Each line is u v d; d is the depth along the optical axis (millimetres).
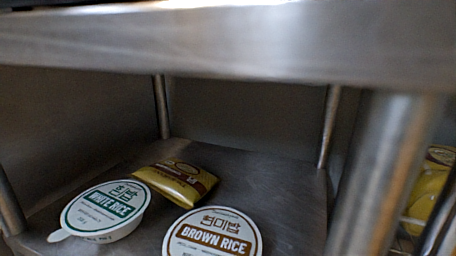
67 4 211
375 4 79
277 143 685
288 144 672
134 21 120
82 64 147
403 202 117
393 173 109
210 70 113
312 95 596
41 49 157
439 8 74
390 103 101
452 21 74
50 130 484
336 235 142
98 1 196
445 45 76
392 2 77
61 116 501
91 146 581
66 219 366
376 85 89
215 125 748
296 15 90
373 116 108
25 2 218
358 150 119
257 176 559
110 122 625
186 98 754
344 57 89
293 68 98
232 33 102
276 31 95
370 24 82
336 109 527
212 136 769
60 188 522
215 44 107
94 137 586
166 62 121
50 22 144
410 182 112
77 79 522
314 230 399
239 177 555
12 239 383
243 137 723
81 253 357
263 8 94
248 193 496
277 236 387
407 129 100
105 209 387
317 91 587
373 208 119
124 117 669
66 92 503
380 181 113
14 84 415
